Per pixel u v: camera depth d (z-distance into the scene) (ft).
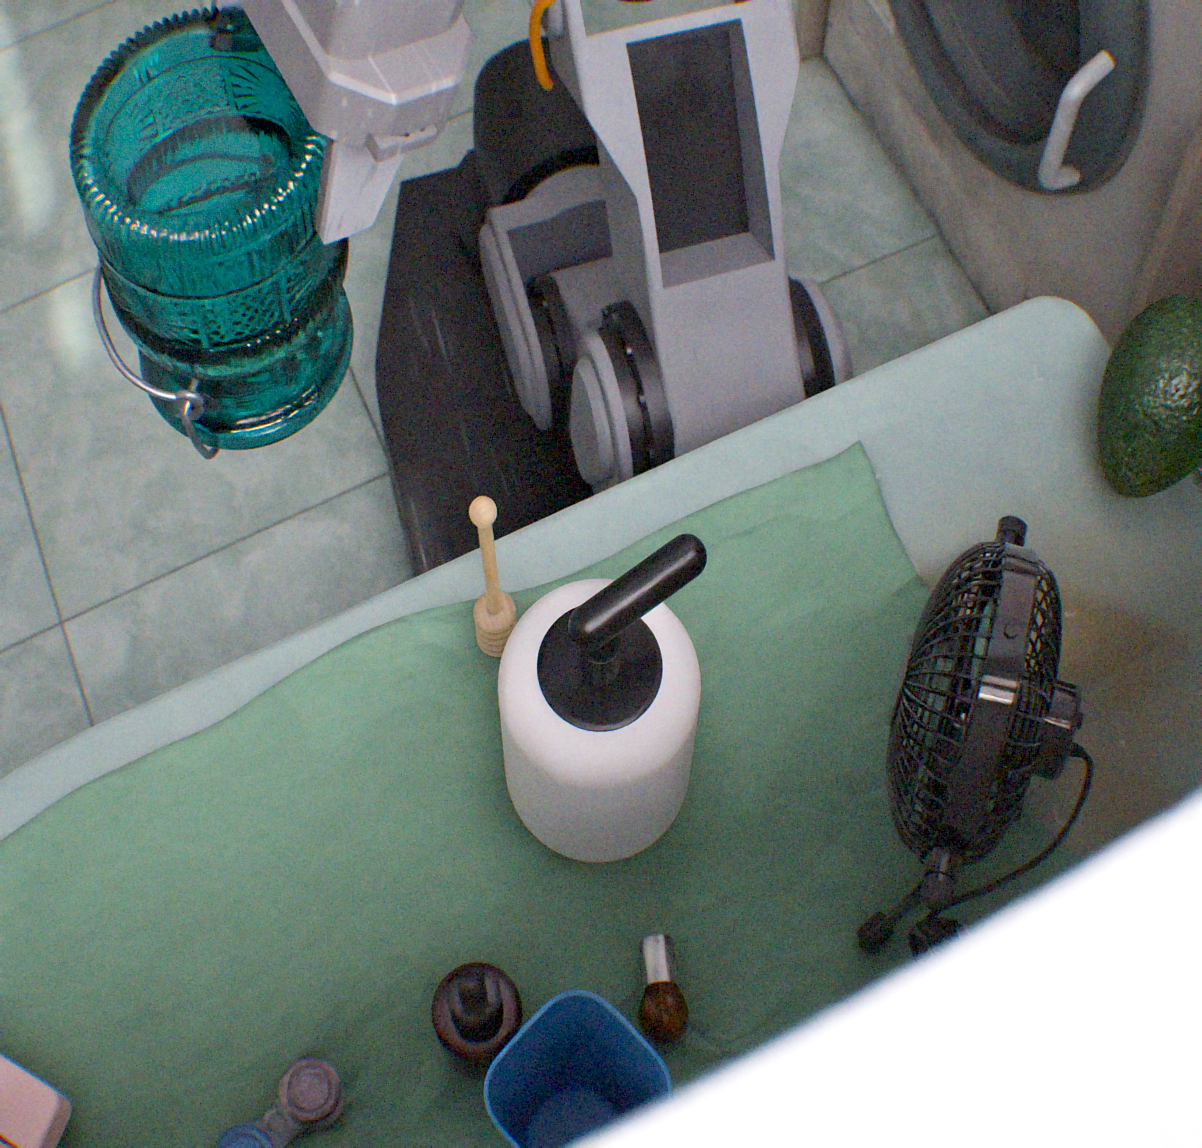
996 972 0.566
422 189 6.082
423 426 5.650
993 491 2.933
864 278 6.637
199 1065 2.476
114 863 2.610
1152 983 0.564
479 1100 2.468
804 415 2.992
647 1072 2.234
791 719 2.740
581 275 5.204
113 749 2.698
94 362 6.417
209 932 2.568
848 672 2.774
